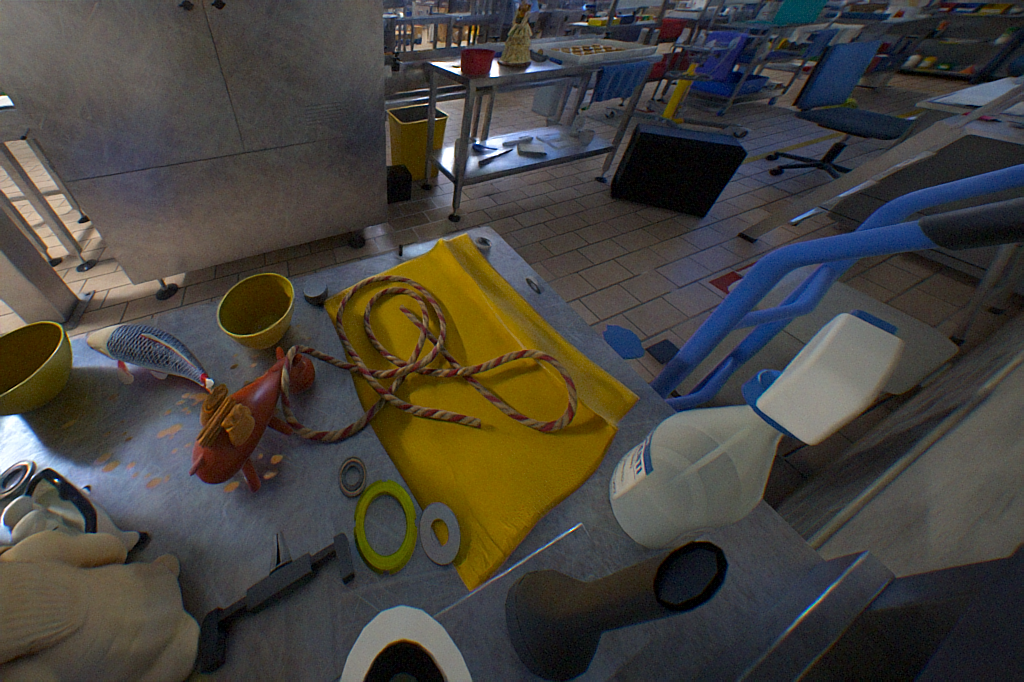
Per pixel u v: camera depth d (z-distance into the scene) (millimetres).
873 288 1479
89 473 329
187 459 337
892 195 1623
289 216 1508
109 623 188
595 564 261
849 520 535
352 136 1407
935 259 1545
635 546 277
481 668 223
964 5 4094
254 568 272
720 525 223
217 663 224
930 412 792
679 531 245
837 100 2221
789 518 706
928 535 370
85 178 1133
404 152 2231
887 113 3290
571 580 195
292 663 233
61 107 1008
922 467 551
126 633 195
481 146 2177
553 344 430
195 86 1104
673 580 113
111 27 951
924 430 693
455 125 3332
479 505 300
